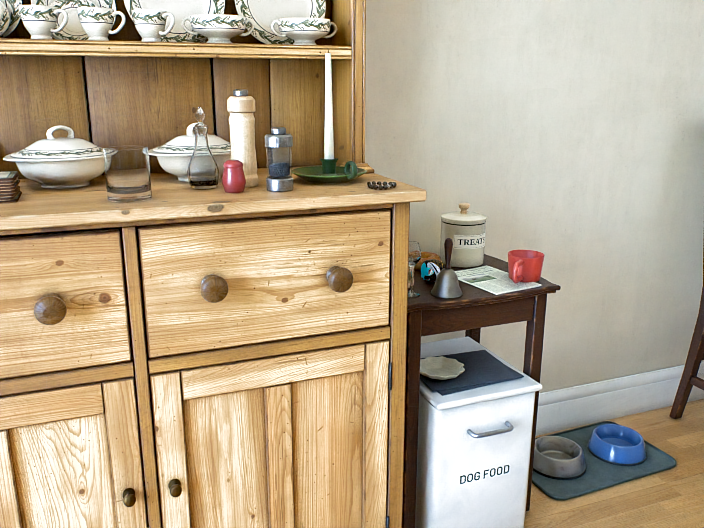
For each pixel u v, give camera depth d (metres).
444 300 1.585
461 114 1.920
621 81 2.097
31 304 1.175
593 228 2.202
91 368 1.241
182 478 1.363
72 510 1.307
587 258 2.224
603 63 2.056
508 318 1.702
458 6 1.835
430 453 1.659
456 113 1.914
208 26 1.419
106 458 1.306
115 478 1.310
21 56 1.450
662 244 2.332
